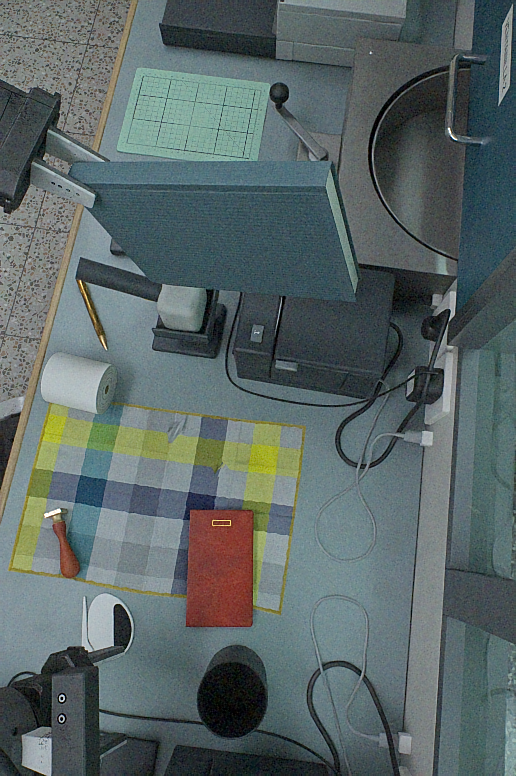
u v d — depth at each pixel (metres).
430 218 0.881
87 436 0.802
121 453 0.796
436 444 0.745
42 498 0.780
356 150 0.816
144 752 0.692
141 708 0.712
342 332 0.702
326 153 0.850
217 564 0.745
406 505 0.778
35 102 0.498
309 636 0.734
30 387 0.823
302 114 0.947
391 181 0.898
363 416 0.811
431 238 0.872
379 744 0.672
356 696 0.716
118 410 0.813
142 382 0.825
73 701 0.443
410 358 0.834
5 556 0.761
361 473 0.790
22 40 2.108
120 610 0.738
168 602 0.745
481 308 0.583
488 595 0.512
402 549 0.763
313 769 0.670
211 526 0.758
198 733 0.705
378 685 0.719
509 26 0.645
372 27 0.887
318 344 0.698
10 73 2.069
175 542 0.764
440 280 0.782
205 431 0.805
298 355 0.695
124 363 0.832
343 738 0.703
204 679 0.680
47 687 0.516
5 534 0.768
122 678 0.721
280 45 0.945
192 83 0.961
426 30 0.993
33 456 0.796
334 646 0.731
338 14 0.874
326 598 0.743
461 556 0.628
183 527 0.770
